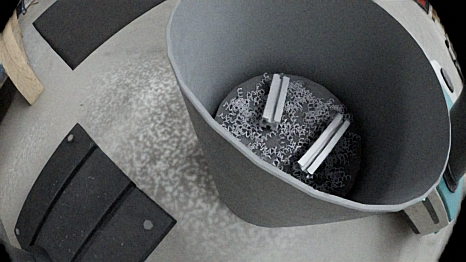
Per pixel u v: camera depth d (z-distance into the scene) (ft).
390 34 0.657
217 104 1.204
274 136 1.054
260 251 1.298
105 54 2.140
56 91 1.940
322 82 1.223
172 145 1.635
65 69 2.094
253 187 0.451
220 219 1.400
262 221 0.941
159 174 1.536
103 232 1.182
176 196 1.468
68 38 2.409
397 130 0.747
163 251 1.295
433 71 0.458
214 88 1.072
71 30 2.514
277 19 0.934
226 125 1.086
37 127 1.733
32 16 3.830
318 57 1.098
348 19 0.800
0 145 1.632
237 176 0.478
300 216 0.494
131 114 1.762
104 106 1.809
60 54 2.241
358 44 0.862
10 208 1.282
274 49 1.114
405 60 0.634
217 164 0.560
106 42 2.247
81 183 1.325
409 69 0.626
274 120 0.969
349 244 1.272
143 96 1.842
